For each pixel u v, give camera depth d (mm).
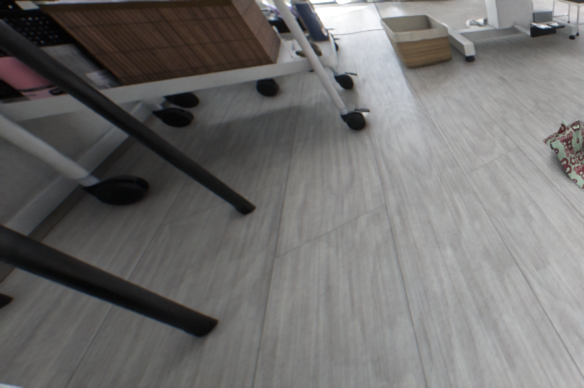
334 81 986
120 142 621
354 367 326
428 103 899
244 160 608
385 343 348
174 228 458
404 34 1058
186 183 541
